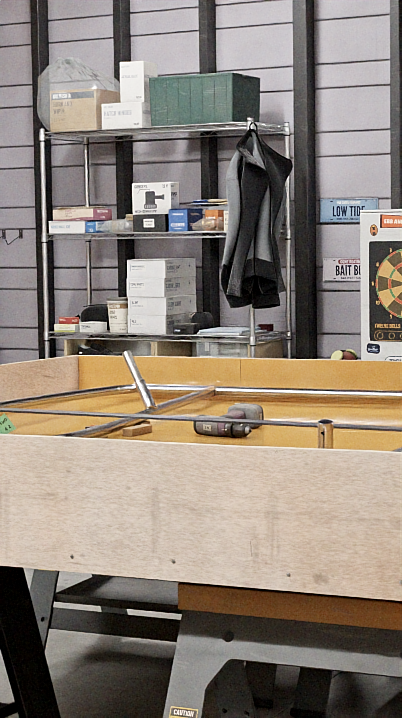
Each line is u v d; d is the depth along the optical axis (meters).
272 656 3.118
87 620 4.883
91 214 7.737
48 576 4.981
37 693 3.840
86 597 4.918
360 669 3.038
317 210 7.714
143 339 7.612
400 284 6.827
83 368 5.226
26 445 3.167
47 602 4.947
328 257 7.706
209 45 7.839
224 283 7.220
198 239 8.042
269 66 7.776
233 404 4.928
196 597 3.215
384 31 7.475
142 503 3.067
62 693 4.721
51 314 8.465
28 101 8.468
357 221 7.613
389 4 7.453
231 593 3.181
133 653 5.158
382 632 3.049
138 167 8.176
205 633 3.192
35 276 8.537
